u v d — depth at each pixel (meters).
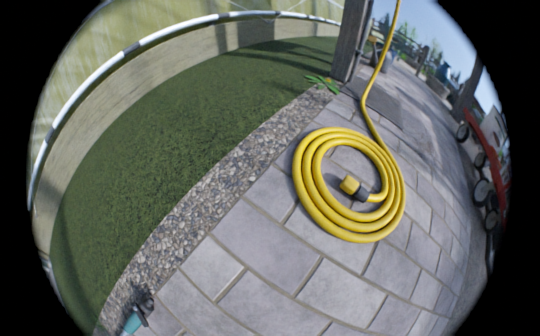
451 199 0.290
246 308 0.199
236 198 0.307
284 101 0.475
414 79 1.168
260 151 0.366
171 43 0.496
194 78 0.604
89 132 0.363
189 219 0.281
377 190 0.316
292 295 0.215
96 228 0.234
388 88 0.660
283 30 1.043
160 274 0.216
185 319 0.172
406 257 0.228
